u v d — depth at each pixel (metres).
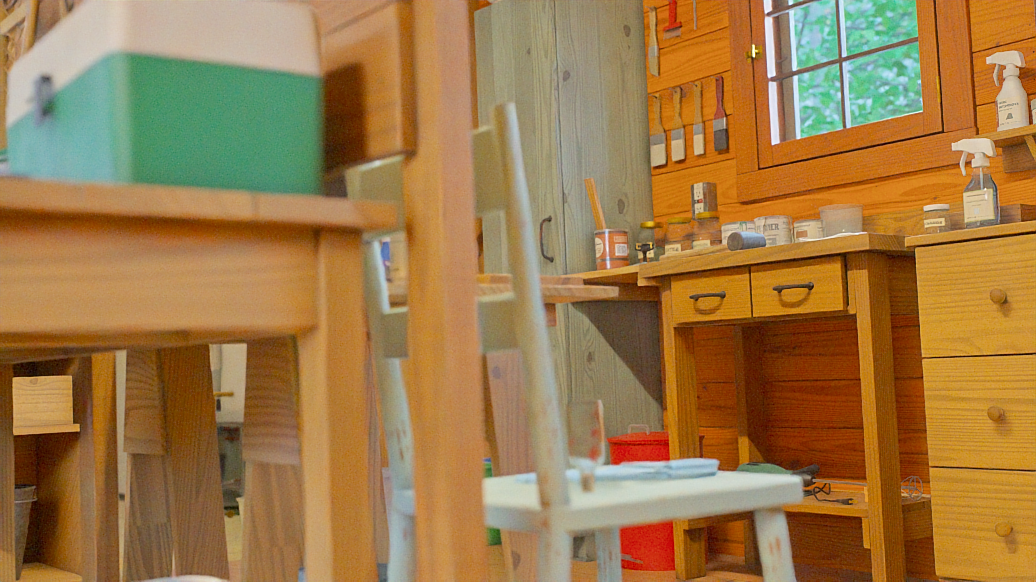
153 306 0.979
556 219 3.694
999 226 2.528
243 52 1.036
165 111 0.990
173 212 0.963
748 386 3.493
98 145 1.002
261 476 1.730
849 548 3.332
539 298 1.212
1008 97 2.880
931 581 3.109
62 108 1.080
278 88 1.053
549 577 1.200
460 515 1.077
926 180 3.154
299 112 1.064
